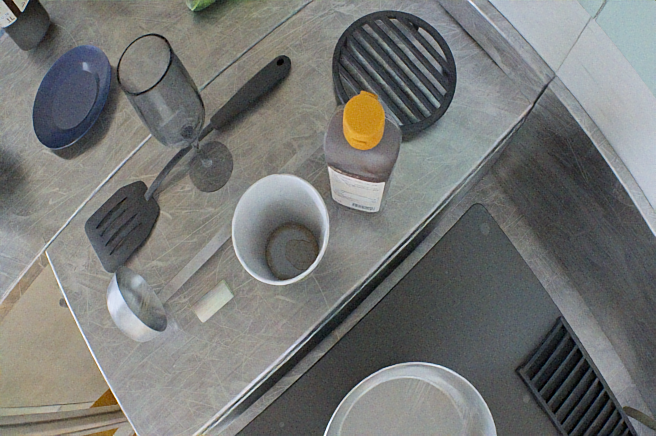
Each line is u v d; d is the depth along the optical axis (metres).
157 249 0.523
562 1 0.416
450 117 0.548
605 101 0.446
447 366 0.531
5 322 0.589
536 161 0.617
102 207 0.529
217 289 0.490
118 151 0.555
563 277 0.714
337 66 0.549
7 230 0.537
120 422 1.016
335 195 0.479
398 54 0.552
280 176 0.422
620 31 0.361
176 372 0.489
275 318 0.501
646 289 0.516
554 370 0.515
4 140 0.572
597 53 0.415
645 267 0.497
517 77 0.541
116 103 0.572
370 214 0.524
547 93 0.509
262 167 0.541
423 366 0.429
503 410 0.514
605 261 0.583
